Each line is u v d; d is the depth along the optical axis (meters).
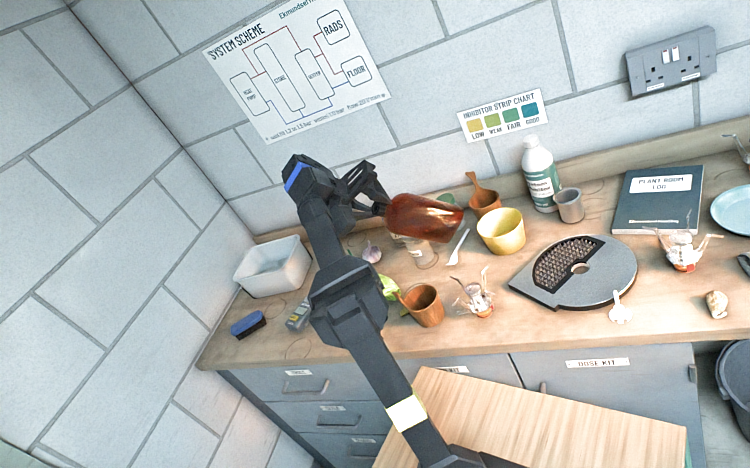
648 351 0.807
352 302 0.564
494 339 0.898
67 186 1.084
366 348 0.554
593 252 0.933
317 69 1.121
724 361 1.173
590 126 1.056
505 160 1.171
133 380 1.137
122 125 1.241
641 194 0.991
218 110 1.281
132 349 1.149
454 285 1.064
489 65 1.018
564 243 0.993
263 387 1.301
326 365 1.123
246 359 1.206
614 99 1.002
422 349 0.962
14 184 0.988
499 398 0.830
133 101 1.286
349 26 1.030
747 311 0.721
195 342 1.319
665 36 0.898
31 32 1.080
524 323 0.894
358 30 1.034
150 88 1.286
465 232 1.186
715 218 0.857
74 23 1.177
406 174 1.278
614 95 0.996
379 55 1.062
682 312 0.767
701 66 0.882
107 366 1.088
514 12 0.934
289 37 1.081
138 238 1.221
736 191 0.882
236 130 1.318
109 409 1.074
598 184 1.102
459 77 1.053
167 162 1.353
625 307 0.821
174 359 1.248
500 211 1.094
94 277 1.100
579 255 0.955
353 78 1.114
